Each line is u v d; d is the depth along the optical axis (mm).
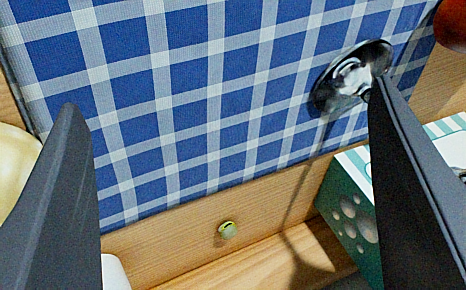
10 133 235
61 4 201
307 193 466
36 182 92
